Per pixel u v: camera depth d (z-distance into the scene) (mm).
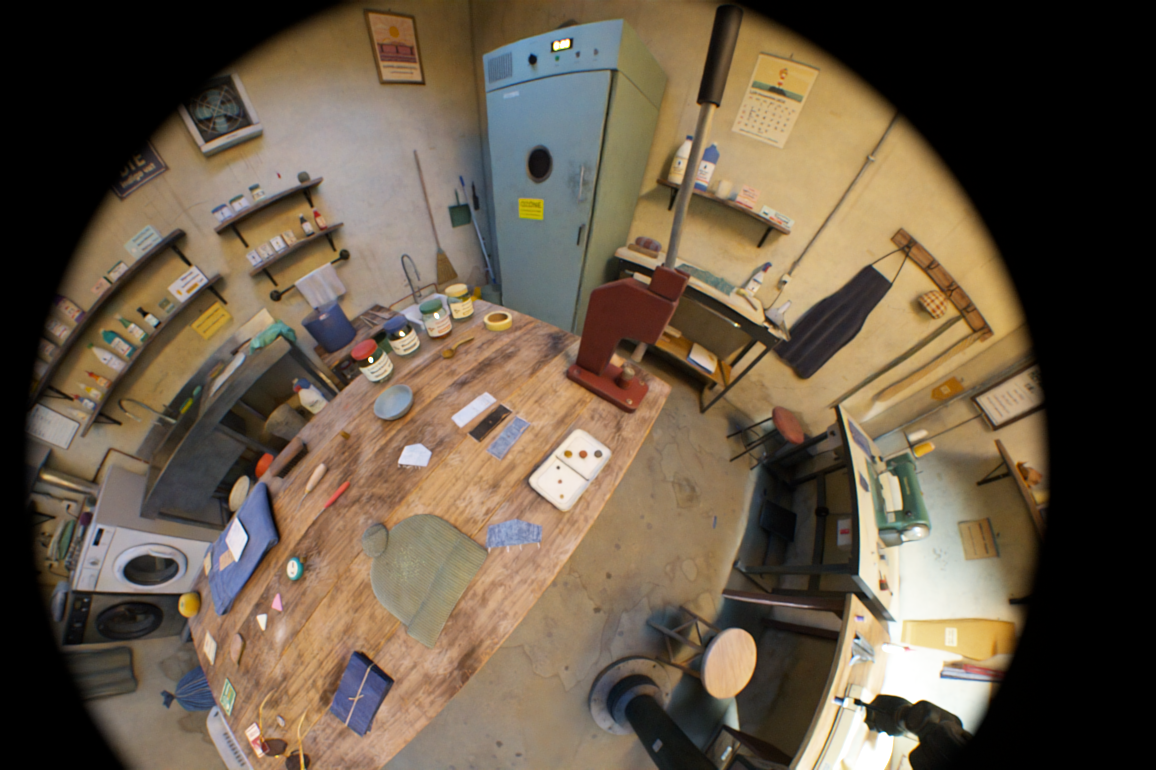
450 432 411
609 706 718
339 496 352
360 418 428
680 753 340
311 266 797
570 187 668
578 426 420
